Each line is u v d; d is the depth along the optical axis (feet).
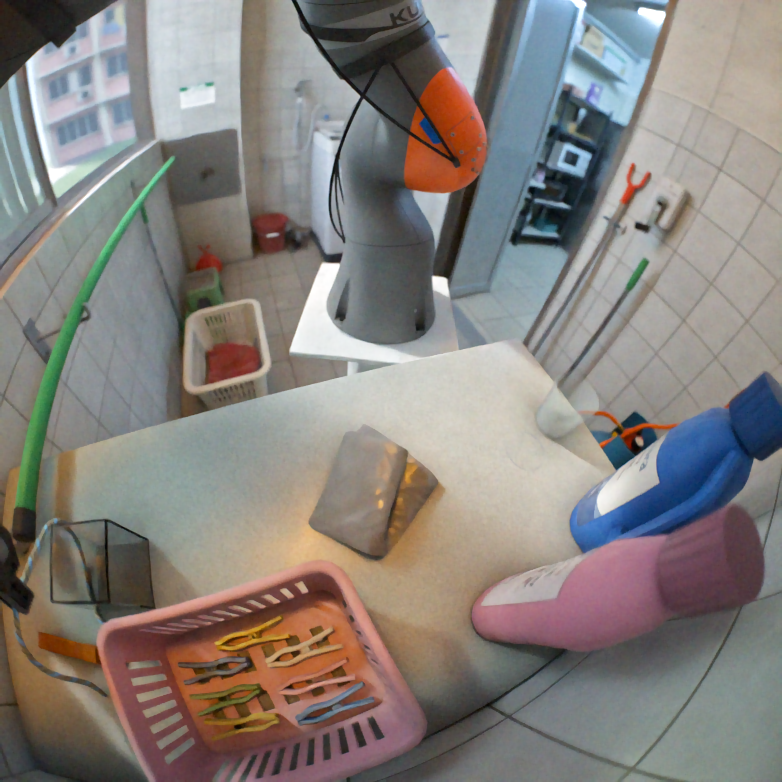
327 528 0.967
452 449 1.241
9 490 0.726
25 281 1.035
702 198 1.615
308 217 7.475
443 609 0.872
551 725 0.431
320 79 4.643
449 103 0.910
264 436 1.161
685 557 0.303
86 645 0.517
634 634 0.342
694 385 2.268
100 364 2.040
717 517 0.284
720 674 0.226
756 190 1.090
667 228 2.008
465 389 1.438
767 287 1.324
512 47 2.774
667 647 0.436
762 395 0.430
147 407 2.966
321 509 1.000
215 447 1.098
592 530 0.950
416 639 0.805
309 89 4.762
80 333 1.743
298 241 7.226
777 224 1.036
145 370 3.095
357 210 1.541
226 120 4.066
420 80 0.808
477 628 0.810
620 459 2.529
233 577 0.838
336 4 0.481
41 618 0.509
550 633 0.484
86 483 0.882
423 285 1.874
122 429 2.264
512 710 0.587
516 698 0.646
